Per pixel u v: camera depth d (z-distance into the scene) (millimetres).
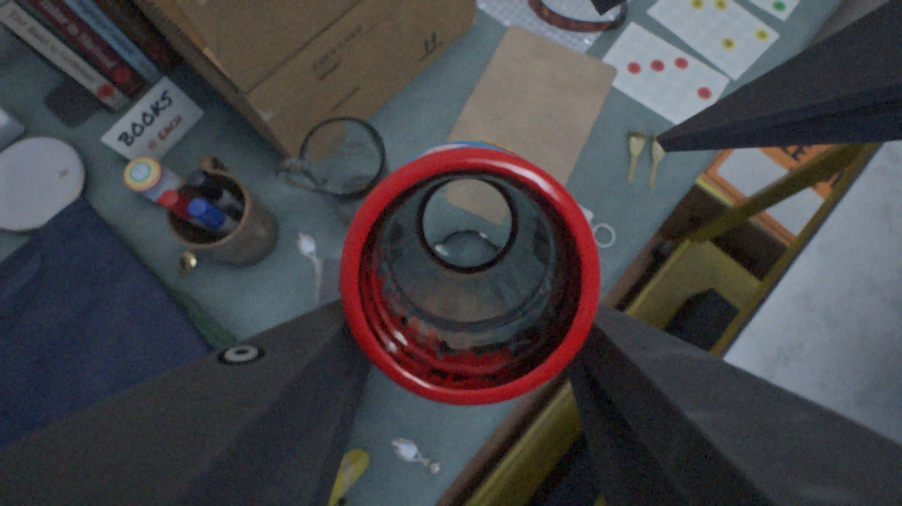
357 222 70
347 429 84
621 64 617
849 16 1022
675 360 65
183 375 58
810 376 484
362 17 452
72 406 450
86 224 496
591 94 604
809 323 499
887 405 477
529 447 974
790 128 121
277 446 57
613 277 549
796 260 519
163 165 575
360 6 439
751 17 639
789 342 494
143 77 608
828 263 517
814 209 1028
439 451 490
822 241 524
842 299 506
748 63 619
